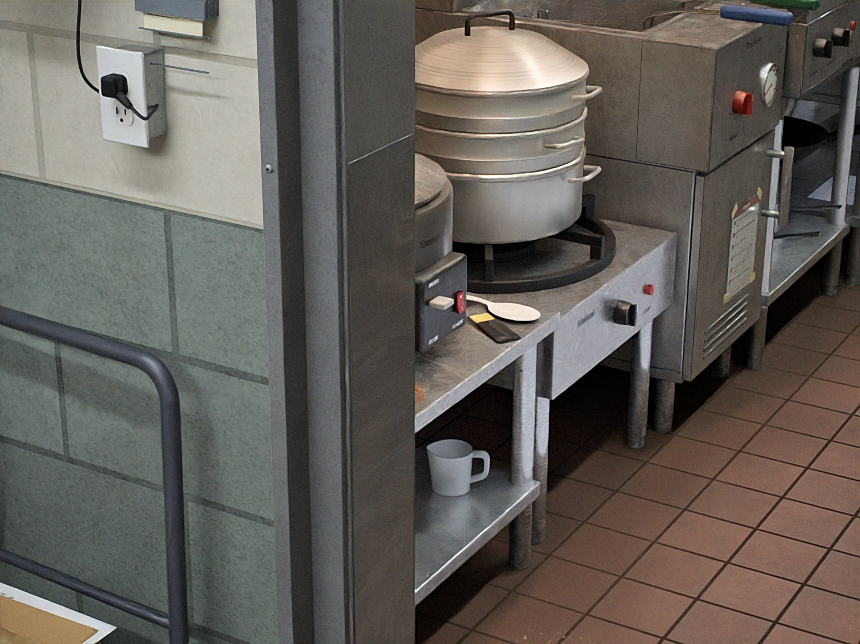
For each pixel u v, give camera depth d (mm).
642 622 3068
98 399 2275
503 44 3225
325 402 2052
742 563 3258
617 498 3496
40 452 2372
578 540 3338
